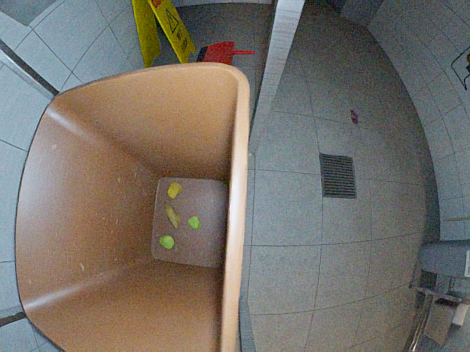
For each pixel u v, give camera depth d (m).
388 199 0.617
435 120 0.598
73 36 0.255
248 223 0.605
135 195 0.479
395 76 0.843
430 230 0.566
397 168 0.654
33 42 0.138
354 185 0.629
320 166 0.654
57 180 0.202
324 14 1.026
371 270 0.545
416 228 0.576
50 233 0.180
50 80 0.245
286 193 0.628
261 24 0.903
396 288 0.510
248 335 0.315
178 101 0.213
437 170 0.625
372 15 0.858
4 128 0.144
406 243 0.562
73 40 0.263
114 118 0.244
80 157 0.256
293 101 0.726
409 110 0.759
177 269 0.501
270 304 0.533
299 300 0.533
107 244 0.340
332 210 0.611
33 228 0.145
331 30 0.936
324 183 0.632
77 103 0.187
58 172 0.203
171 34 0.560
